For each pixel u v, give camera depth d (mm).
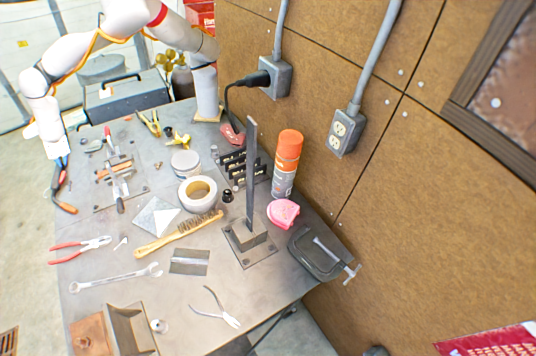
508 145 261
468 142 325
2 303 1057
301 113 682
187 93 1339
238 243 594
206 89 893
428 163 400
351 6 409
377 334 735
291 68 635
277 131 845
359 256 683
